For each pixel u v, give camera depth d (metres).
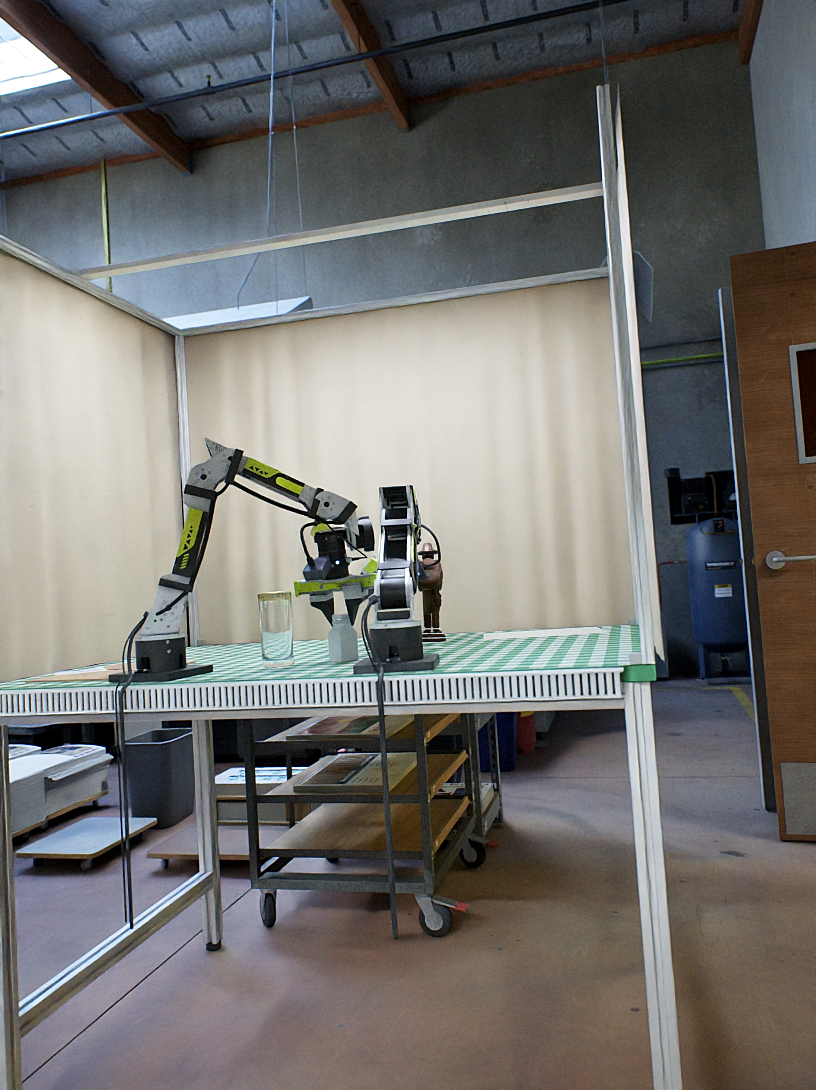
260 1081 1.799
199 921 2.691
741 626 7.165
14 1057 1.667
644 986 2.095
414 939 2.453
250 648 2.314
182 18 7.301
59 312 2.082
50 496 2.010
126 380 2.347
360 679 1.457
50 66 7.867
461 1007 2.052
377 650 1.538
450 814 2.871
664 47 8.079
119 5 7.059
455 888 2.830
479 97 8.557
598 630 2.143
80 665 2.046
